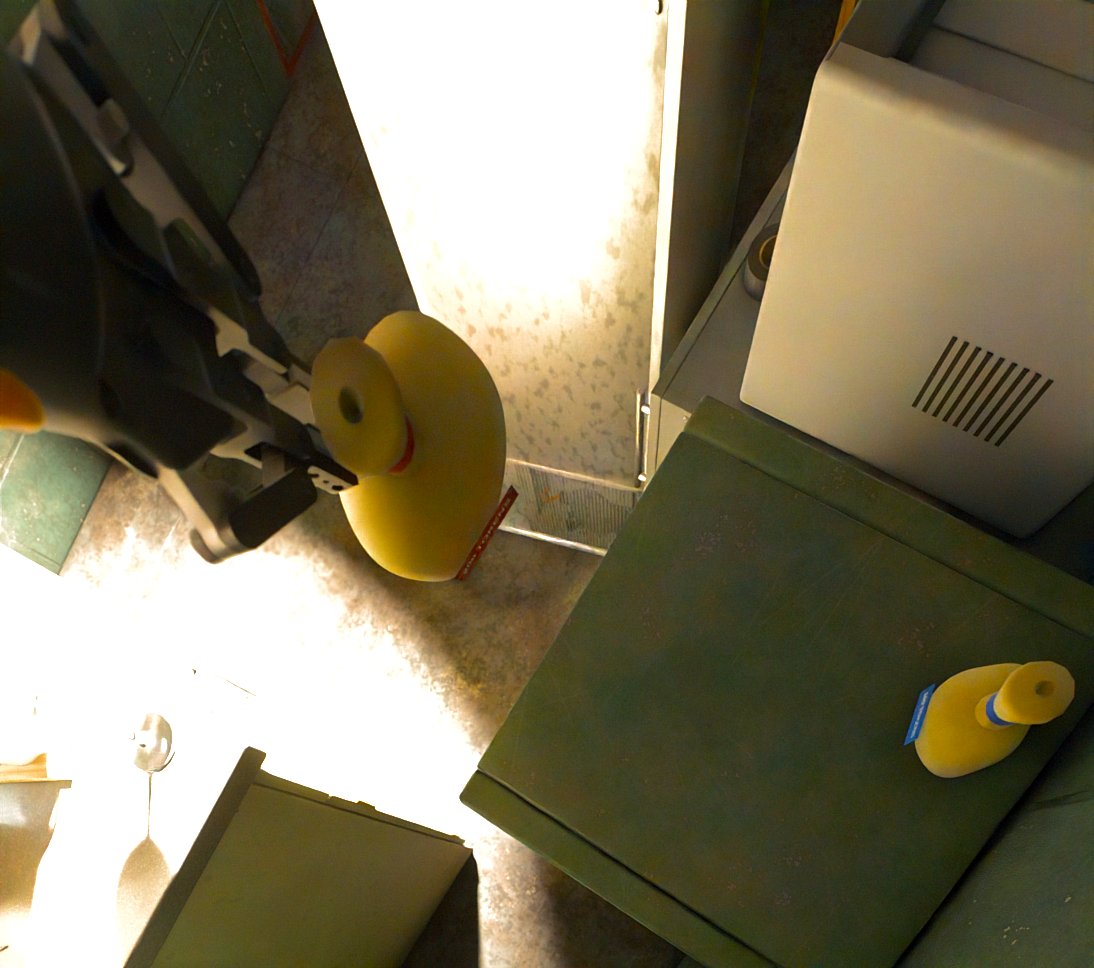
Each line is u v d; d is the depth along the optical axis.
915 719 0.372
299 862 0.712
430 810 1.397
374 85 0.591
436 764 1.391
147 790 0.522
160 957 0.584
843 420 0.520
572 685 0.444
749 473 0.415
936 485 0.522
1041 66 0.341
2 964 0.560
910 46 0.343
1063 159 0.316
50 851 0.545
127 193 0.137
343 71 0.589
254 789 0.559
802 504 0.409
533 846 0.454
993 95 0.346
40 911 0.549
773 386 0.530
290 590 1.456
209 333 0.159
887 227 0.382
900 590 0.398
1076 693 0.379
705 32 0.522
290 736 1.006
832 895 0.411
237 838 0.580
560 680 0.446
